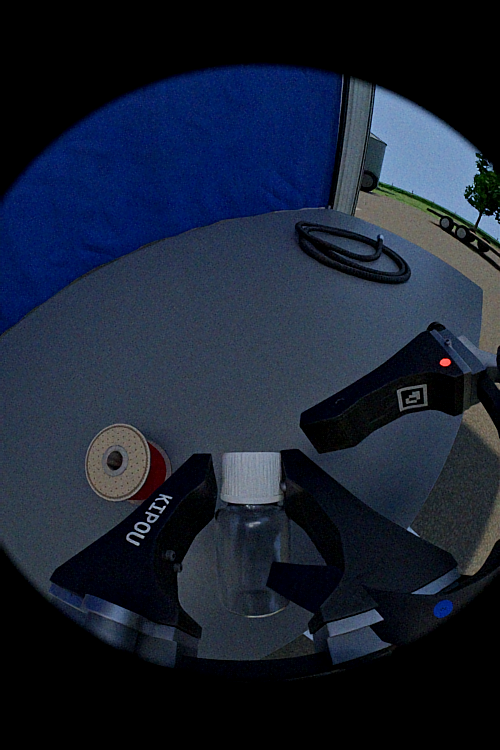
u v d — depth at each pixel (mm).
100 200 305
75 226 311
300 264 388
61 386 218
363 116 677
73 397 210
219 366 241
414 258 492
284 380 232
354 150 932
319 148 513
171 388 223
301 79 227
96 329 280
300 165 535
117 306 312
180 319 287
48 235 269
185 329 275
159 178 354
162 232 481
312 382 231
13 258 225
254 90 237
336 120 418
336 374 238
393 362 94
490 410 55
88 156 203
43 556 93
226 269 370
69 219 287
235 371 237
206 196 472
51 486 144
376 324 292
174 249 440
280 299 315
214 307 302
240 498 80
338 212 734
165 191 389
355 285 353
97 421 195
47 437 175
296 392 223
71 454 169
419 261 484
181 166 365
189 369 238
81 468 162
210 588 114
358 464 179
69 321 296
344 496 67
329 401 101
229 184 487
